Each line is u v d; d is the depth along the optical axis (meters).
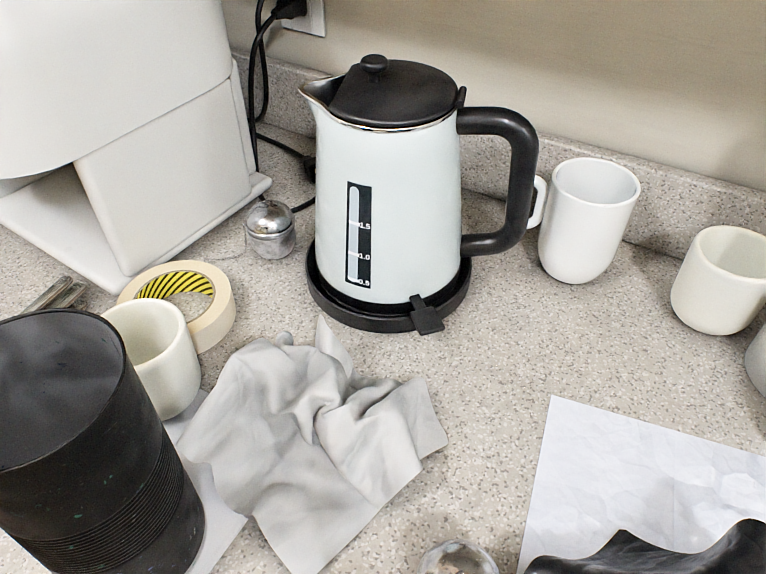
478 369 0.545
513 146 0.494
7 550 0.429
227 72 0.607
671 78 0.560
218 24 0.574
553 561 0.374
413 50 0.692
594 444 0.486
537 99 0.646
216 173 0.647
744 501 0.450
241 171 0.679
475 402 0.518
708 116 0.563
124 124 0.523
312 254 0.634
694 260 0.533
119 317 0.484
